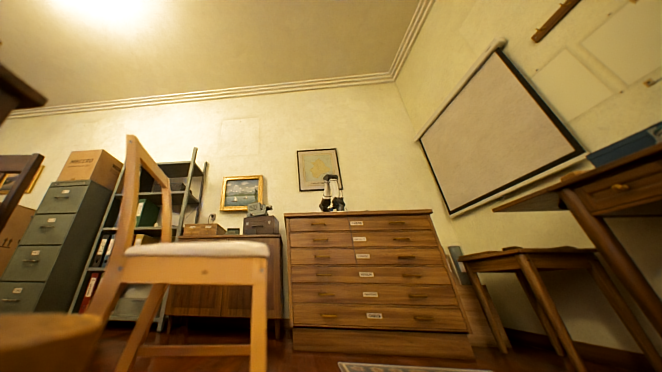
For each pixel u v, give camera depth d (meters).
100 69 3.080
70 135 3.459
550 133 1.257
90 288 1.951
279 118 3.043
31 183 3.036
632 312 0.978
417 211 1.487
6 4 2.376
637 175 0.699
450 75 2.048
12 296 1.705
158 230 2.148
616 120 1.033
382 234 1.464
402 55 2.761
